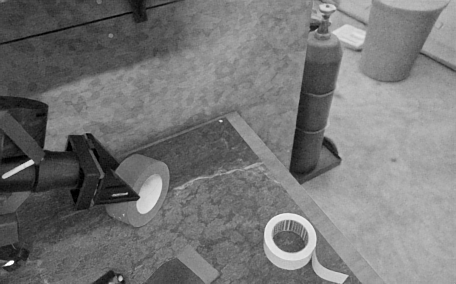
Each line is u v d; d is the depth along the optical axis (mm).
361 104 2233
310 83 1241
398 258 1460
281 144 1087
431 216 1604
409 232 1547
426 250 1482
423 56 2635
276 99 923
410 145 1946
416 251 1480
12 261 555
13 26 497
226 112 856
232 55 743
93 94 636
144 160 580
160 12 596
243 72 794
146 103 712
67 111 631
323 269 520
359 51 2723
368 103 2238
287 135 1070
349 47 2755
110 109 676
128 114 707
